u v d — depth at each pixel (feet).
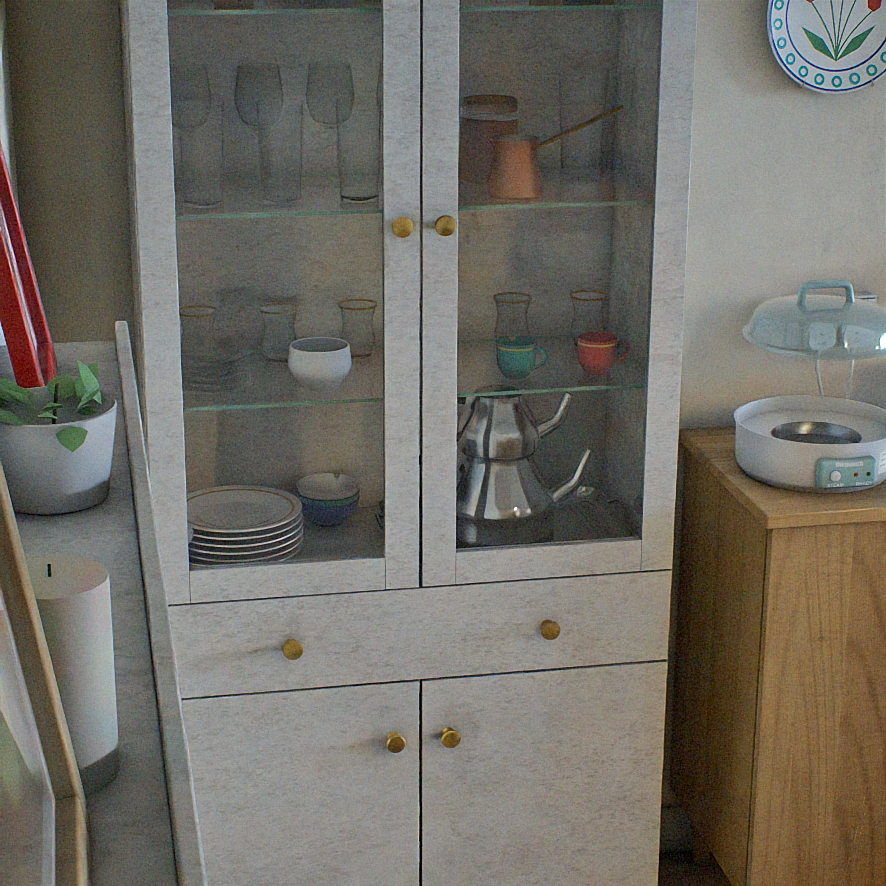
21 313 4.051
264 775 9.272
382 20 8.269
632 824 9.778
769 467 9.417
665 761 11.013
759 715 9.474
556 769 9.587
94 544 3.623
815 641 9.388
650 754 9.669
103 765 2.703
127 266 9.495
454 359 8.799
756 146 9.956
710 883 10.844
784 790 9.624
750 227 10.090
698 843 10.975
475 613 9.226
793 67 9.781
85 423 3.712
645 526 9.262
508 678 9.372
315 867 9.487
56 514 3.771
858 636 9.428
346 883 9.551
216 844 9.337
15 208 4.584
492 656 9.317
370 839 9.500
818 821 9.723
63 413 3.928
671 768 10.986
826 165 10.066
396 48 8.299
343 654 9.154
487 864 9.680
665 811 11.073
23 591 2.421
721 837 10.154
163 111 8.185
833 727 9.565
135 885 2.467
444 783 9.484
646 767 9.688
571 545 9.216
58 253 9.407
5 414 3.667
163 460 8.672
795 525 9.119
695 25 8.533
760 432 9.692
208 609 8.943
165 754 2.732
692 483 10.302
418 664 9.250
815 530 9.194
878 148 10.095
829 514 9.137
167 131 8.215
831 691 9.496
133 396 4.371
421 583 9.148
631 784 9.702
